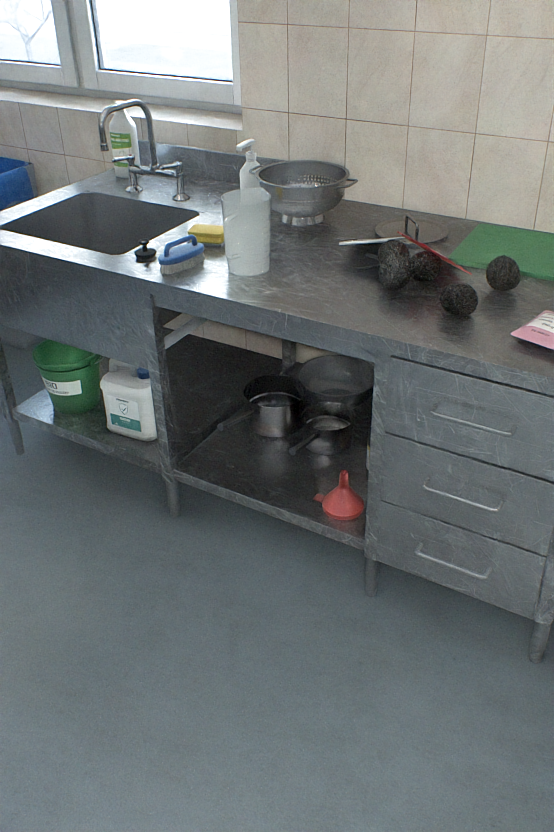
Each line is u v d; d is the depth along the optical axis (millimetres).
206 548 2408
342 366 2813
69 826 1686
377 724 1880
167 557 2378
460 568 1910
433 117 2353
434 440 1812
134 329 2189
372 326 1788
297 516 2227
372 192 2575
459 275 2022
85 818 1700
